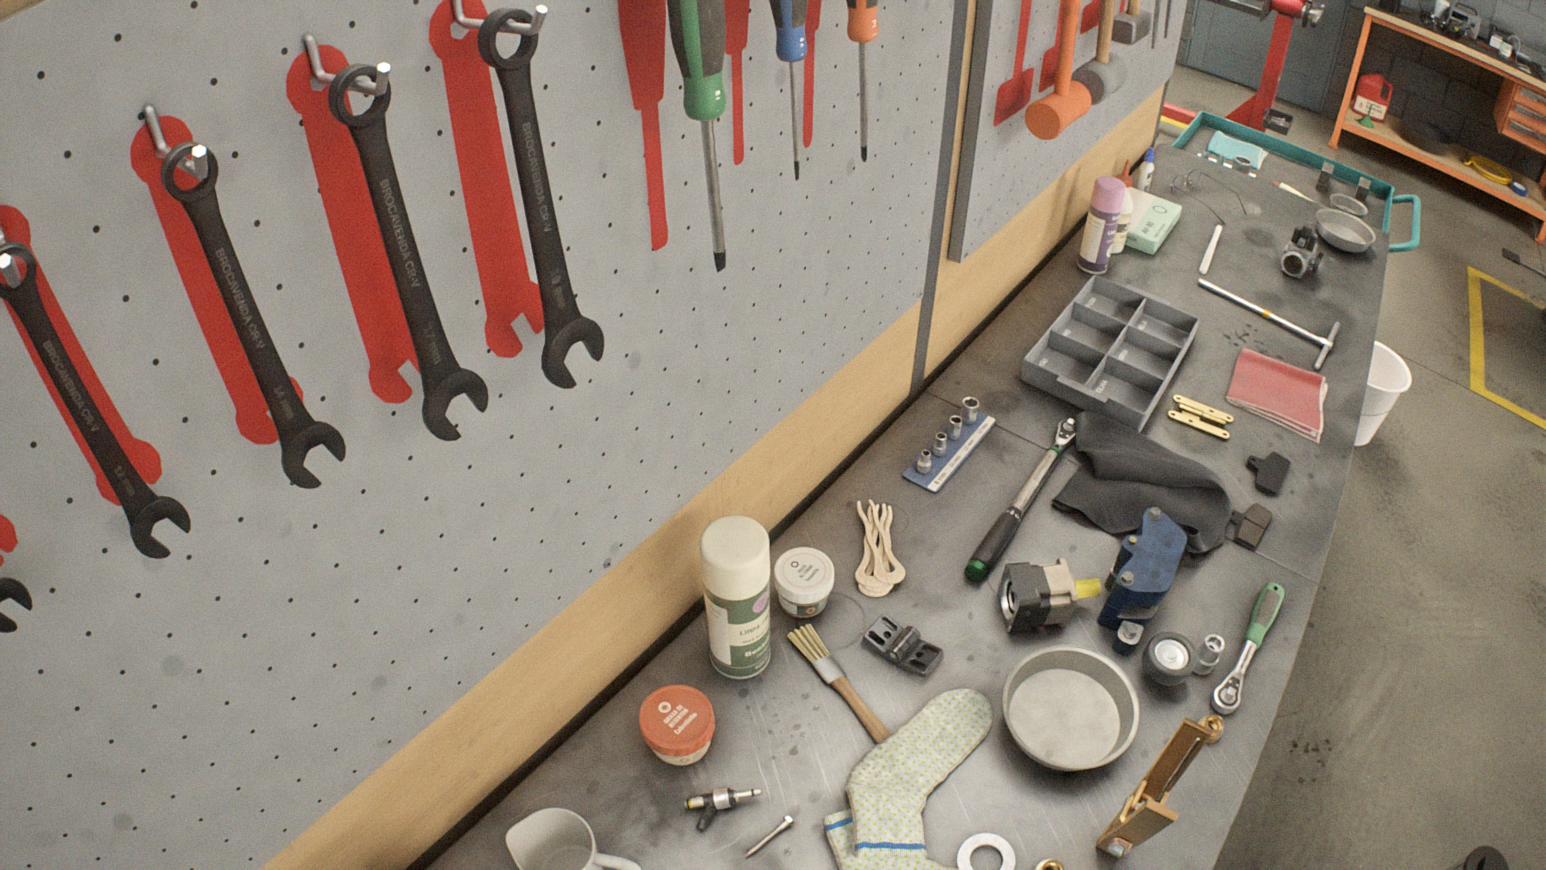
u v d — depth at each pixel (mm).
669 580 900
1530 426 2478
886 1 733
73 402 276
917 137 890
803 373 903
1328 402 1231
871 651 922
